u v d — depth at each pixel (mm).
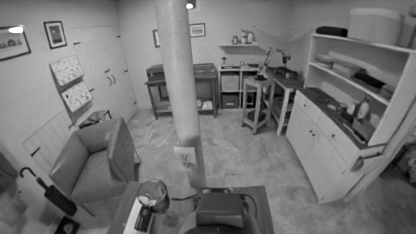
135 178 1568
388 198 777
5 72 509
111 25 1931
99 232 965
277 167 1555
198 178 613
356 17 513
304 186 1273
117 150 1020
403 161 921
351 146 716
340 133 842
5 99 535
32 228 615
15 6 448
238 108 2688
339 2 833
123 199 482
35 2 603
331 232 798
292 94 2336
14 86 606
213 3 1946
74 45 1265
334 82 1210
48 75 971
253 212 423
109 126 1314
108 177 1024
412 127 402
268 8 1894
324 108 1075
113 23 1972
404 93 374
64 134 1238
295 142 1638
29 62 720
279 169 1526
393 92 424
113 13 1905
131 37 2295
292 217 1034
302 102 1434
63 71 1142
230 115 2629
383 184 928
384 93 493
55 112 1108
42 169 887
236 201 91
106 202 1263
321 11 1149
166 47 327
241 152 1833
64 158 900
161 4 266
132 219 400
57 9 871
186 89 394
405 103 402
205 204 88
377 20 393
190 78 388
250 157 1743
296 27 1823
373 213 747
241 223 74
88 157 1231
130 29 2206
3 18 392
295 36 1921
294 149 1647
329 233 798
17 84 632
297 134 1588
